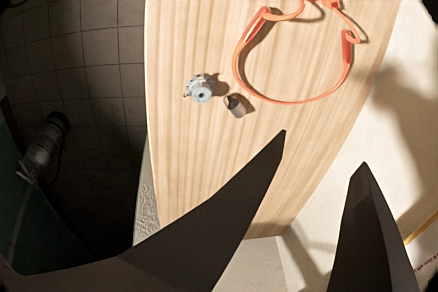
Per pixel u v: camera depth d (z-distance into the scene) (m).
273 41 0.215
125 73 1.080
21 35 0.763
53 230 1.628
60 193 1.708
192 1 0.179
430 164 0.162
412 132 0.192
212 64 0.229
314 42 0.216
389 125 0.232
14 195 1.093
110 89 1.128
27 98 1.042
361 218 0.057
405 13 0.163
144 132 1.361
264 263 0.531
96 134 1.323
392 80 0.218
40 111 1.128
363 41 0.212
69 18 0.802
